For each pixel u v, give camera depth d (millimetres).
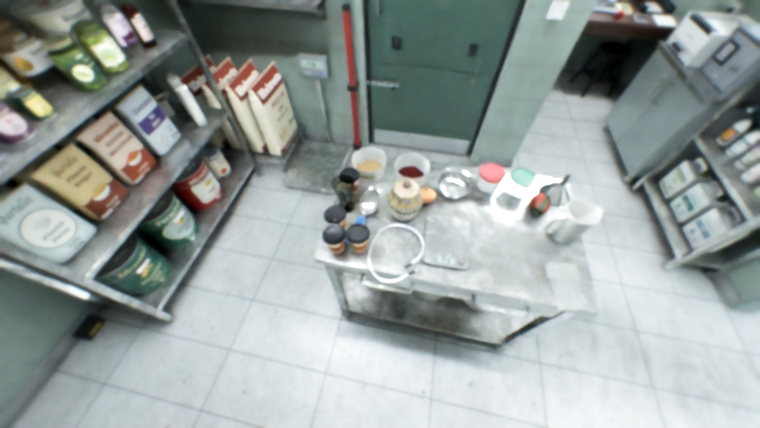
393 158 1346
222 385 1562
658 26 2465
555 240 1077
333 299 1838
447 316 1598
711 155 1766
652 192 2168
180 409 1499
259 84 1973
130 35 1313
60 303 1597
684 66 1981
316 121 2555
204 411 1495
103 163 1420
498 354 1646
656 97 2171
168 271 1753
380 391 1543
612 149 2652
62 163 1223
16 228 1098
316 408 1500
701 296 1840
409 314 1605
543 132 2798
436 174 1285
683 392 1534
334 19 1836
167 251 1868
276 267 1971
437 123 2395
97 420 1473
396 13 1800
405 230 1112
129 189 1537
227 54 2198
